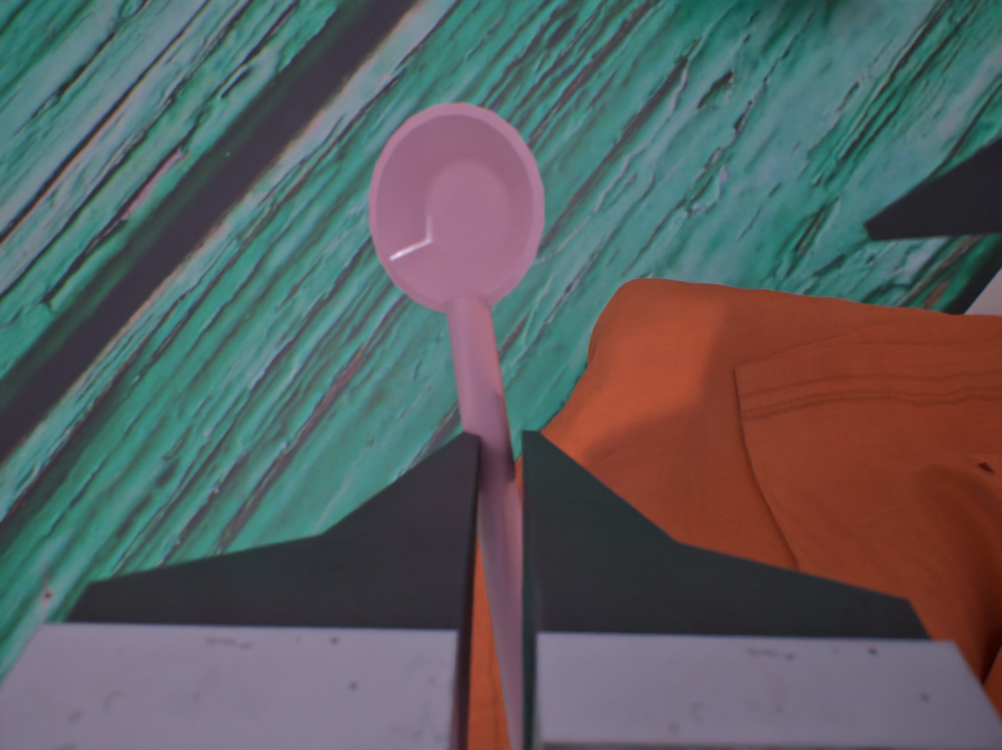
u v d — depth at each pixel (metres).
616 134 0.319
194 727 0.066
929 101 0.318
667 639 0.075
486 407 0.132
